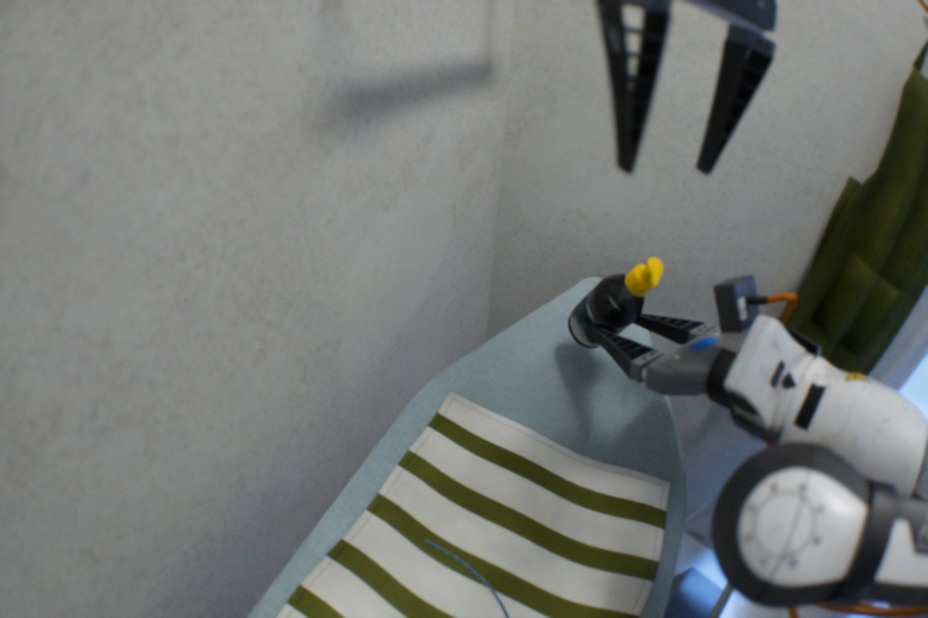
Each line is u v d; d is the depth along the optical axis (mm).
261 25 205
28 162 102
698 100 481
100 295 179
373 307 496
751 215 542
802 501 147
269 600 294
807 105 388
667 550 346
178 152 198
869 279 427
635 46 475
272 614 285
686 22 413
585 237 731
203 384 283
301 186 314
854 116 346
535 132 646
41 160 110
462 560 343
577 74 546
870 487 127
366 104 343
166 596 271
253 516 388
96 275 172
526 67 575
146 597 245
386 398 620
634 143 204
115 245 179
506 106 637
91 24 96
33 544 128
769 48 171
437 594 317
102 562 197
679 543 353
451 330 786
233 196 254
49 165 117
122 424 214
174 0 138
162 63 157
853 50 281
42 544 138
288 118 270
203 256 248
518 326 588
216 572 343
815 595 124
